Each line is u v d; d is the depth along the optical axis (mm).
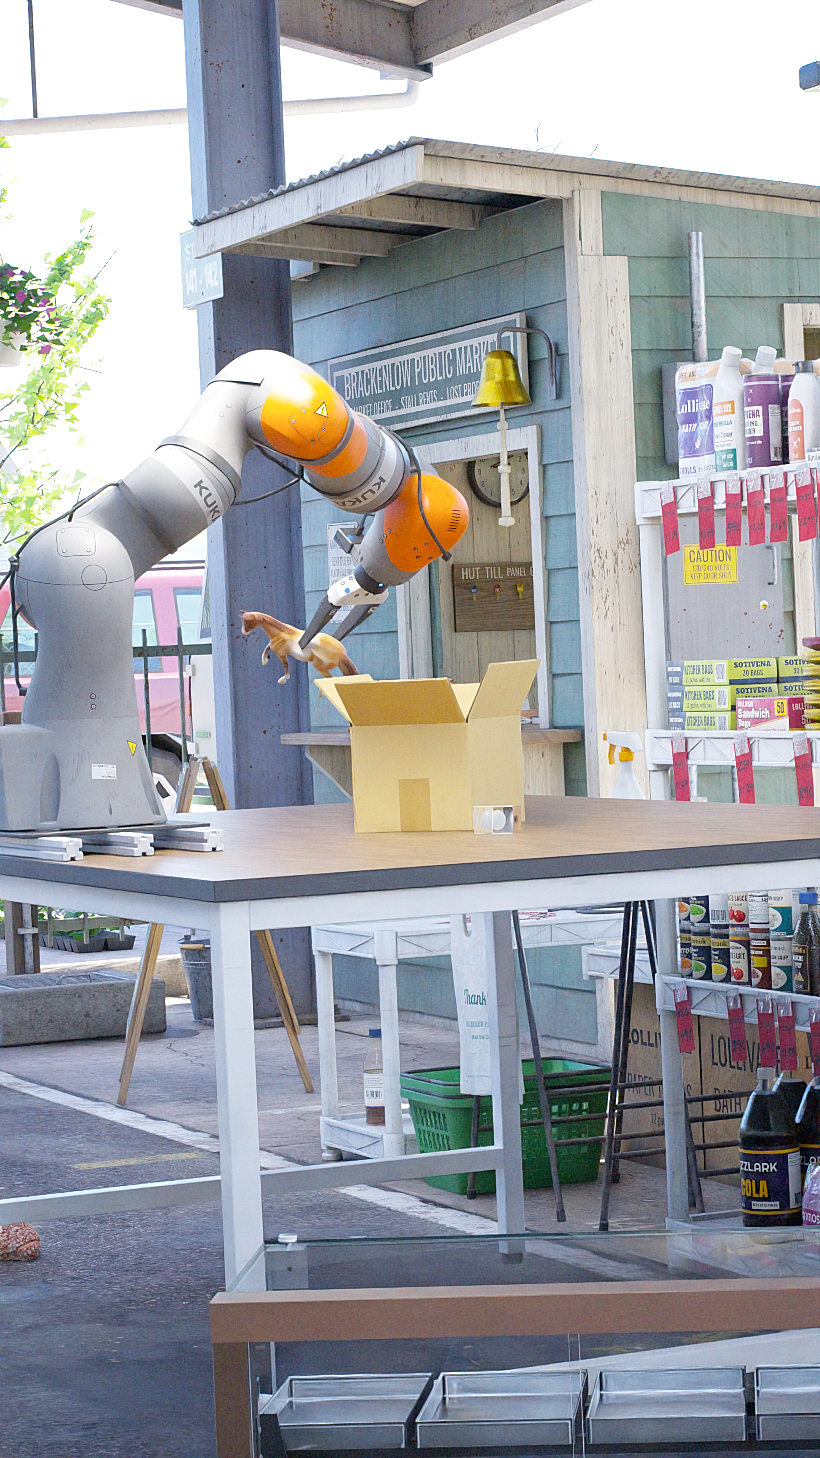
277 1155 7984
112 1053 10260
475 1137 7179
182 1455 4990
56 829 4933
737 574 9500
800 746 5742
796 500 5715
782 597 9561
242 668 10872
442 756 5158
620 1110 7311
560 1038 9825
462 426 10198
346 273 10936
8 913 11185
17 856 4963
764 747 5862
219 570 10812
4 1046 10572
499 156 9263
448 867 4337
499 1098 6417
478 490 12081
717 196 9643
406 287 10506
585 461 9461
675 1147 6249
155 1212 7224
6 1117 8882
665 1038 6248
